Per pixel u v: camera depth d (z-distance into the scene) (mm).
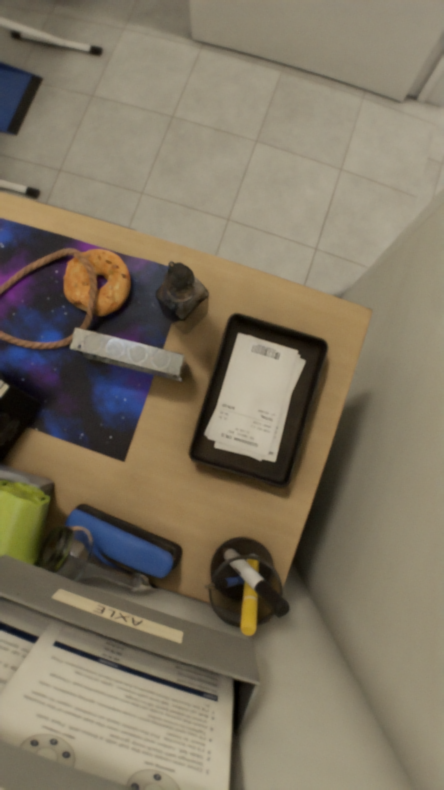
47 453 627
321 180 1558
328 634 648
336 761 353
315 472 628
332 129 1565
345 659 572
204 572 622
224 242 1549
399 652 452
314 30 1372
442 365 589
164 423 629
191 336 633
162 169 1557
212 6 1389
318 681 493
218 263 636
